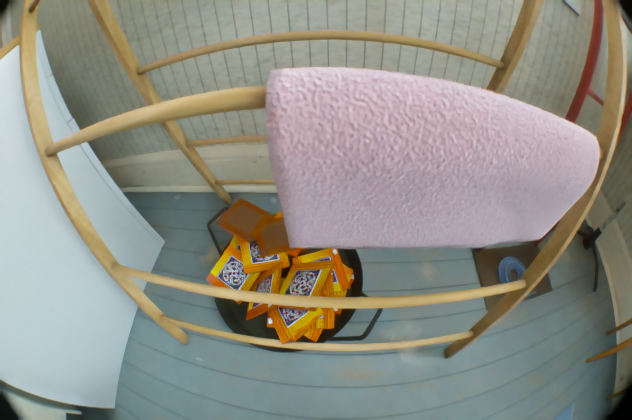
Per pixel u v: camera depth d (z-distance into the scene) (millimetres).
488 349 404
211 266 618
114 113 553
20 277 142
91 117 548
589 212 574
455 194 135
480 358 395
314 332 454
